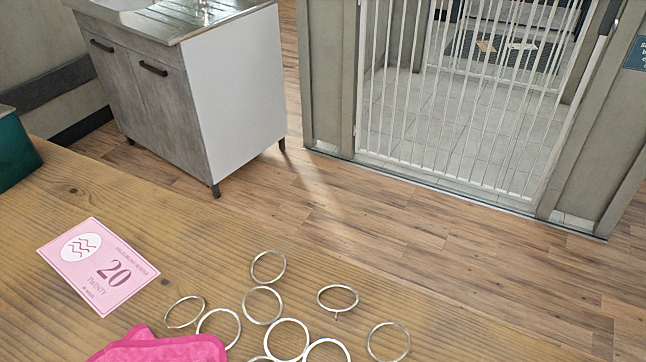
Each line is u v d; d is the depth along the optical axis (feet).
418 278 5.765
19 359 1.230
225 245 1.541
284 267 1.414
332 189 7.168
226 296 1.377
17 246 1.558
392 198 6.971
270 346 1.244
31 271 1.470
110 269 1.456
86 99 8.351
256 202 6.965
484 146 7.997
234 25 5.871
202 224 1.623
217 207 6.895
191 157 6.670
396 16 9.763
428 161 7.689
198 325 1.262
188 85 5.664
